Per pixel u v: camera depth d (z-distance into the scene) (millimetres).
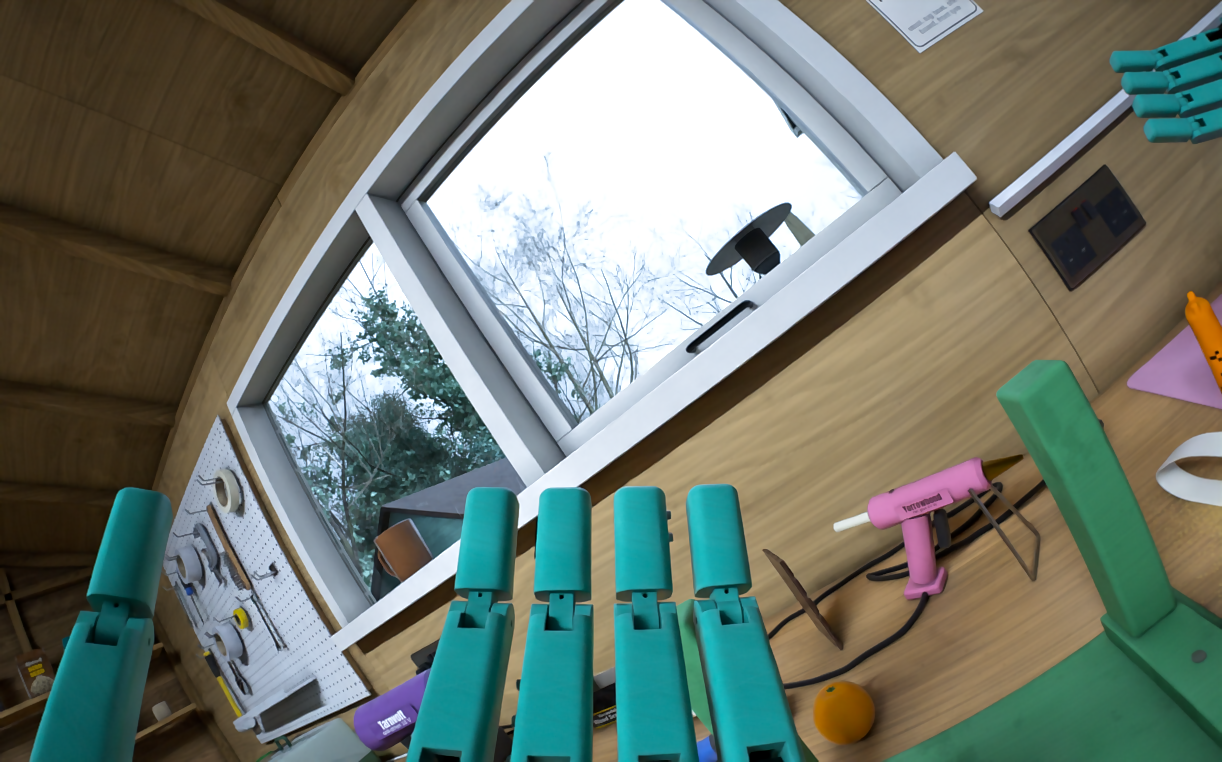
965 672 283
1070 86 396
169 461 1259
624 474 669
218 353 1043
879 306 529
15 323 712
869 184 567
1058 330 449
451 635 99
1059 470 177
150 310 950
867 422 549
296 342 992
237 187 865
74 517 1284
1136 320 406
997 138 446
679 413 633
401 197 839
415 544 830
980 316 485
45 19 387
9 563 1149
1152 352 390
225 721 1456
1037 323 458
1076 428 172
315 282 879
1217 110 144
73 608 1321
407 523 844
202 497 1132
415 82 730
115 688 52
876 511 415
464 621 106
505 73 733
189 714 1488
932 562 397
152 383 1114
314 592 989
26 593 1147
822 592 571
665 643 99
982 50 432
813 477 579
